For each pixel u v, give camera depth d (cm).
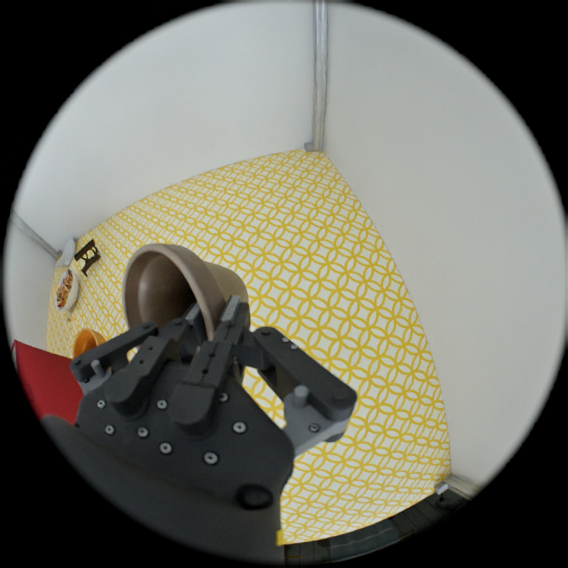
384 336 40.3
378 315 42.2
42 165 21.1
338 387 6.3
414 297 41.7
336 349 40.0
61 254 56.4
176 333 9.1
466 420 23.5
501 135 9.1
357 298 44.0
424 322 39.3
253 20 18.1
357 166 48.4
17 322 23.0
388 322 41.4
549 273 8.3
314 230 51.2
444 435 28.7
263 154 64.9
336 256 48.1
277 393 8.6
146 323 9.4
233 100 42.7
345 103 38.6
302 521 22.6
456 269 26.9
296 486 27.9
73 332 42.0
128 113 31.2
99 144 33.7
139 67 19.6
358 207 54.0
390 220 43.3
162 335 8.8
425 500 51.7
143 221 57.0
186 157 55.5
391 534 22.5
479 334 22.8
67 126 19.2
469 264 23.6
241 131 53.9
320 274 46.5
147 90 28.1
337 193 56.3
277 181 59.2
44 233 42.1
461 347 27.5
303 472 29.5
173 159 54.0
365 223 51.7
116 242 54.7
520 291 13.8
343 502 24.8
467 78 7.8
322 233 50.8
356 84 30.2
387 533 24.1
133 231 55.7
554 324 7.3
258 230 52.0
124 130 35.4
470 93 9.3
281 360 7.8
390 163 35.1
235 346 8.5
